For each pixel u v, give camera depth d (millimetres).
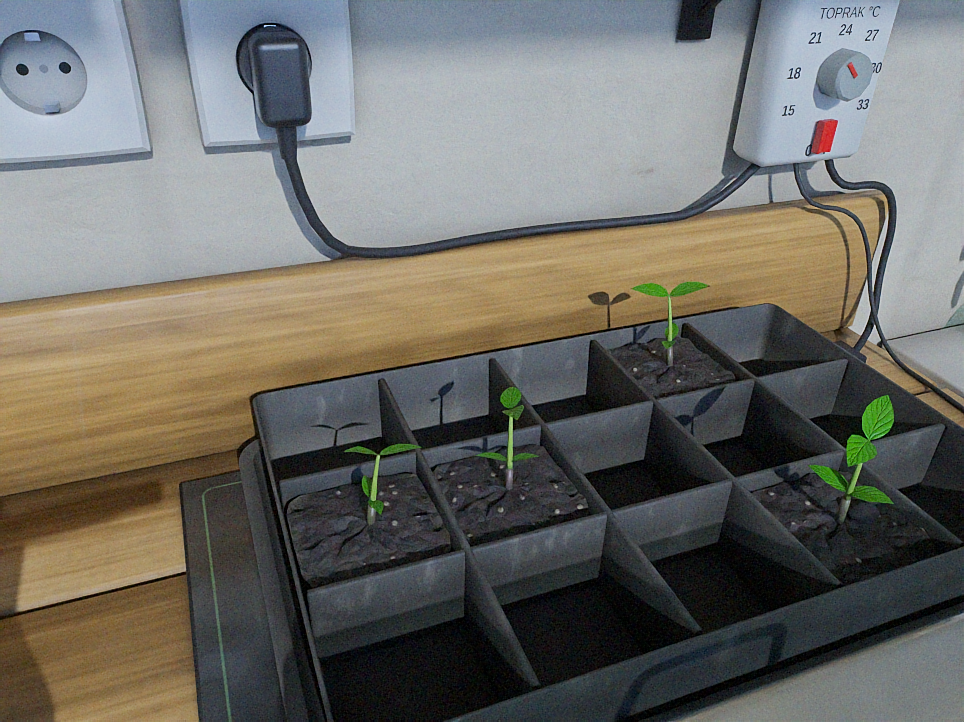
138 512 460
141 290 444
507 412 373
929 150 636
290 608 386
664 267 565
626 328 538
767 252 595
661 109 525
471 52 459
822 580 353
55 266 434
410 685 354
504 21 457
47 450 462
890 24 510
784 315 566
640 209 561
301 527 379
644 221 543
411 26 439
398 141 470
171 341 456
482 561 364
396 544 370
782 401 469
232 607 397
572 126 508
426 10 438
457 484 407
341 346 500
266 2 391
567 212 539
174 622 393
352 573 355
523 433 439
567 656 369
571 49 481
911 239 683
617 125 519
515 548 368
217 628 386
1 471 458
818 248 613
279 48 377
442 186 495
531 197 523
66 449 466
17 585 411
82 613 397
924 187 656
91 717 348
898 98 597
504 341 545
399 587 352
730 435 507
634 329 540
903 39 570
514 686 319
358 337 501
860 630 373
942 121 625
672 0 489
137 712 350
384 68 446
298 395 467
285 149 409
